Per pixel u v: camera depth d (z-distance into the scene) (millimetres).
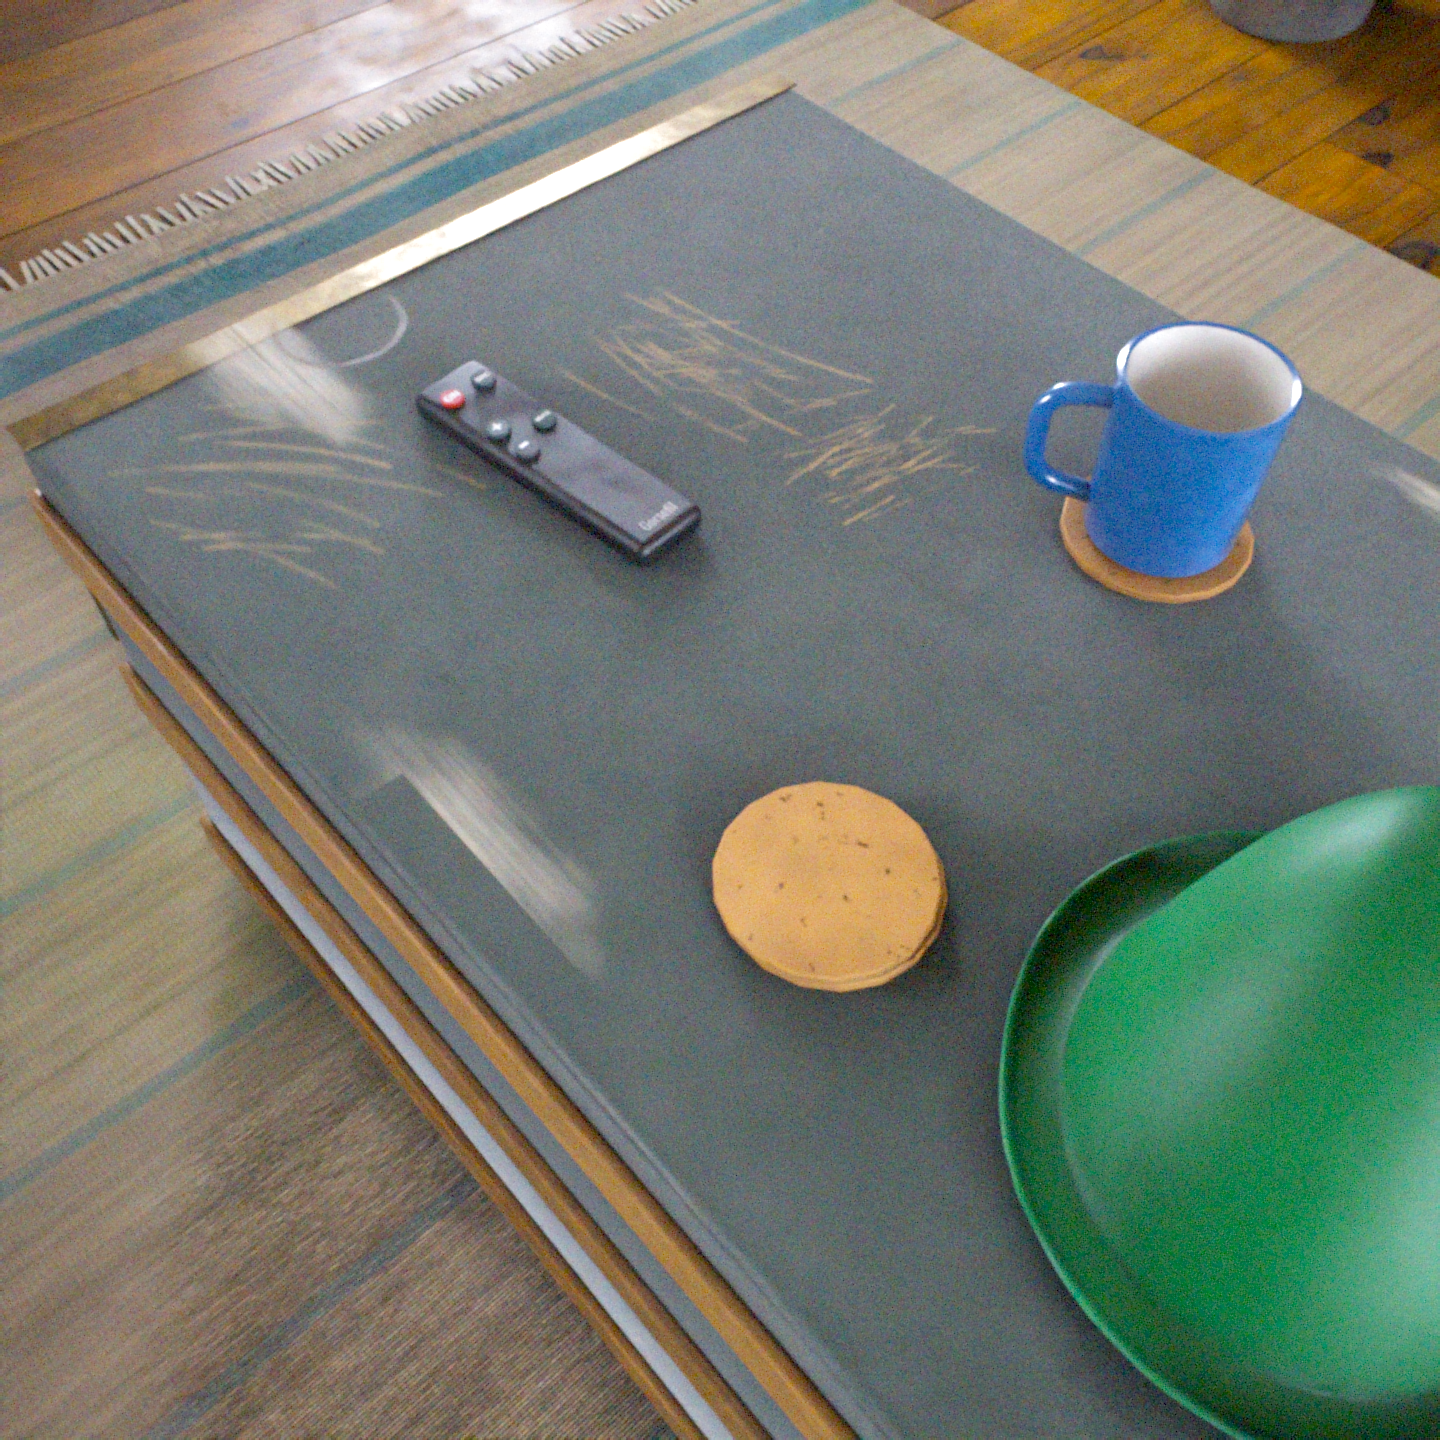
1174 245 1660
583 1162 602
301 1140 1005
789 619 691
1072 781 633
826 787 617
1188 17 1994
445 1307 938
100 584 770
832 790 616
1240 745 646
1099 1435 474
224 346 809
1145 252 1652
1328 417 782
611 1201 601
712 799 626
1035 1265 506
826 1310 496
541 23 1975
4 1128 1010
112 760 1204
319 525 727
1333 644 683
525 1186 840
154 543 718
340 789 629
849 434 772
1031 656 677
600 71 1886
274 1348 923
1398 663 676
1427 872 452
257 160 1765
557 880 600
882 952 568
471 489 744
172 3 1993
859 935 573
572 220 890
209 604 693
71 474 747
